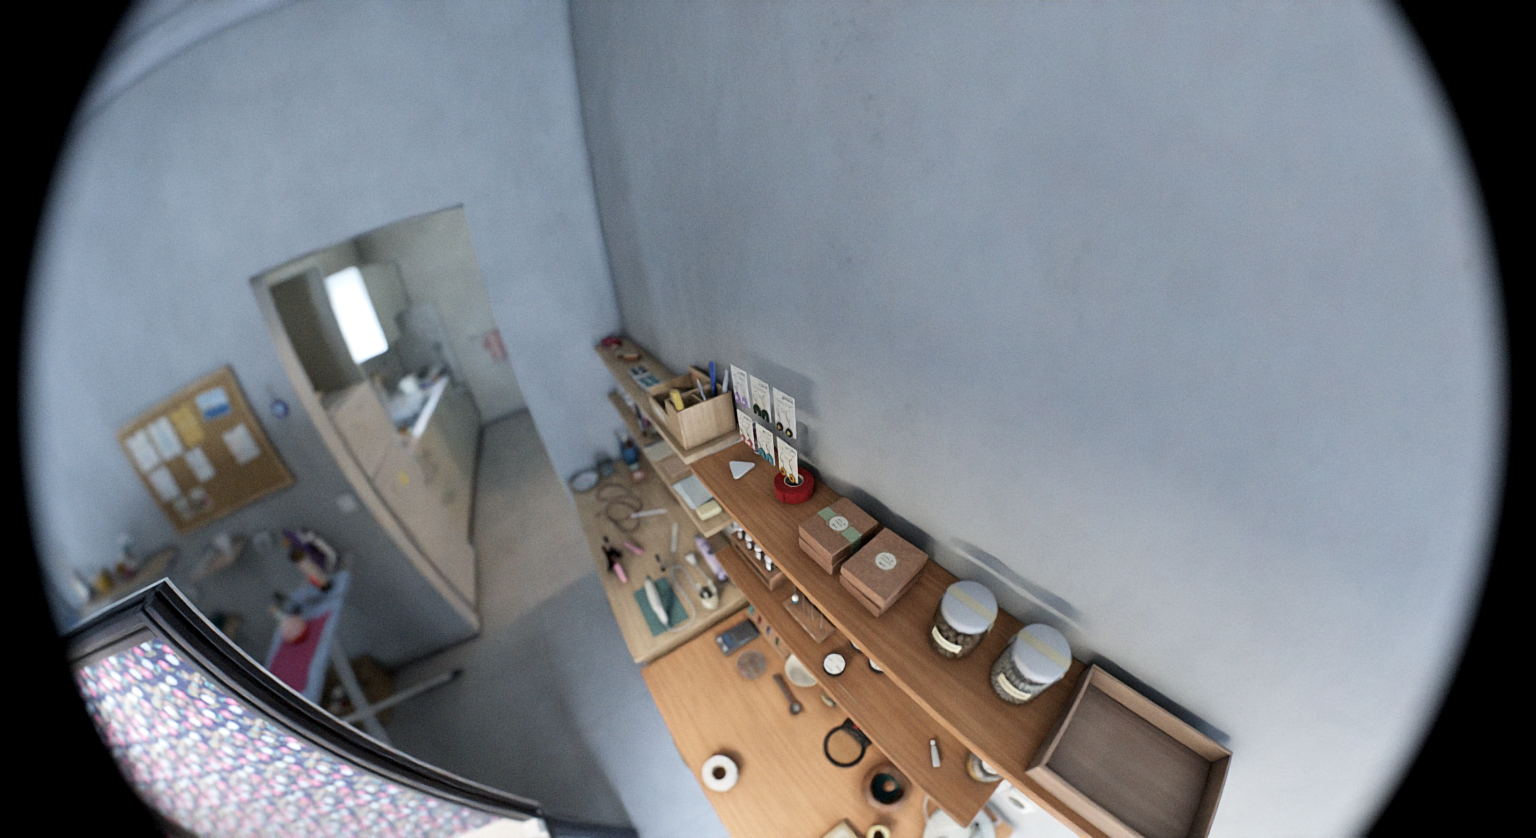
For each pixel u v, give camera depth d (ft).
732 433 2.804
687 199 2.346
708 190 2.089
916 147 0.995
